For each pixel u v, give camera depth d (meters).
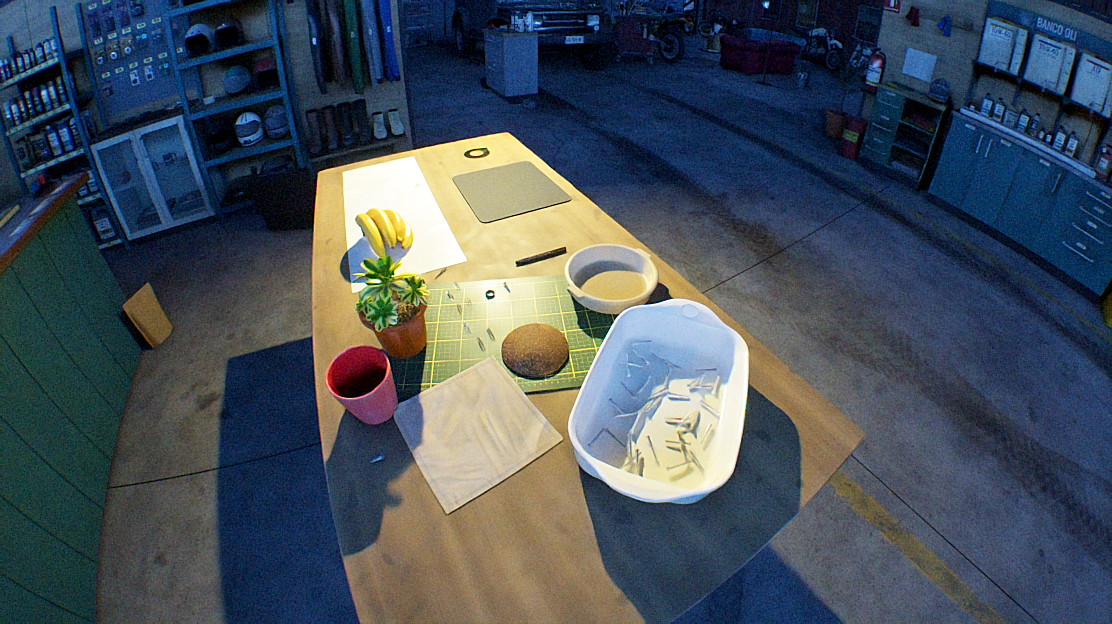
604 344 0.641
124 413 1.006
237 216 2.492
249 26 2.274
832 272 2.149
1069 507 0.621
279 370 1.435
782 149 3.885
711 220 2.639
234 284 1.864
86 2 1.383
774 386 0.642
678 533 0.434
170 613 0.474
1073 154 1.845
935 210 2.866
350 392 0.573
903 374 1.460
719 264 2.226
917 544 0.804
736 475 0.503
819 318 1.827
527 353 0.705
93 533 0.512
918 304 1.859
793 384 0.642
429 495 0.469
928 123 3.018
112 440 0.860
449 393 0.623
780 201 2.901
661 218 2.646
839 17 9.448
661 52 7.821
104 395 0.915
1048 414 1.035
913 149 3.159
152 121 1.831
